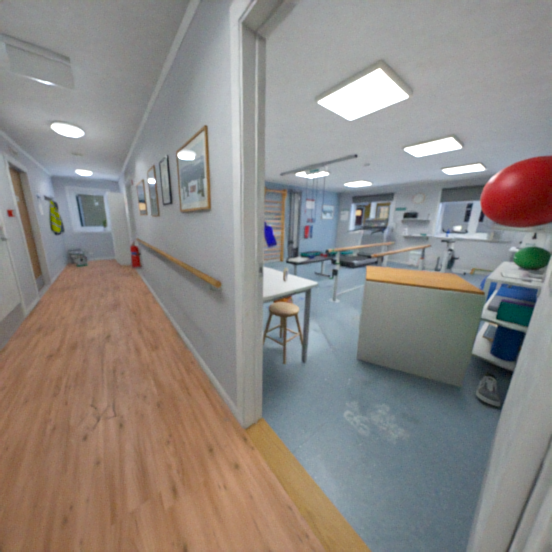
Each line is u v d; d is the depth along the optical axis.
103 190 6.302
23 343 2.136
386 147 3.216
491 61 1.490
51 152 3.662
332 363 1.892
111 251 6.703
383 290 1.740
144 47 1.406
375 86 1.713
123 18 1.205
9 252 2.512
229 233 1.141
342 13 1.160
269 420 1.343
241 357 1.182
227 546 0.821
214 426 1.299
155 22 1.227
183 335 2.212
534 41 1.323
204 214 1.384
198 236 1.523
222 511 0.920
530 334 0.840
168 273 2.457
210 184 1.255
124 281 4.318
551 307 0.520
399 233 6.592
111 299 3.339
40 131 2.784
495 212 1.737
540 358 0.460
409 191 6.243
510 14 1.154
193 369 1.794
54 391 1.548
